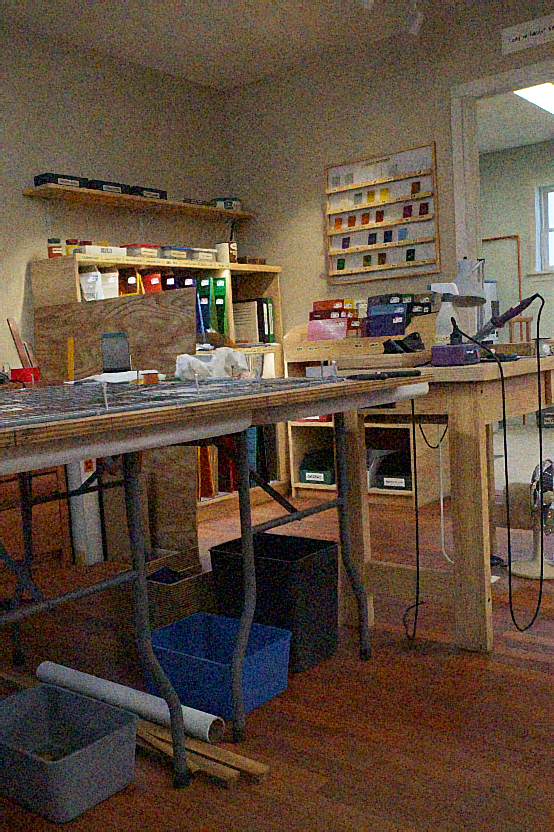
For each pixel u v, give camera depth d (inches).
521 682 75.75
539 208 275.61
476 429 81.01
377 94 170.42
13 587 118.11
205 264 169.90
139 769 64.11
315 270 185.38
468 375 79.64
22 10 144.25
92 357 142.07
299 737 67.75
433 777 60.34
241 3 146.89
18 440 37.94
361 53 171.70
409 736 66.78
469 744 64.88
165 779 62.37
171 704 60.21
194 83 187.89
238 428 54.37
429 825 54.44
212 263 171.59
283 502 75.01
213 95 193.02
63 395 67.05
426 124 164.24
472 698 73.04
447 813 55.69
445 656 82.99
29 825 57.30
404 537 133.67
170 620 87.56
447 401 82.68
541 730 66.44
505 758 62.41
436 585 85.93
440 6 153.62
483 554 82.08
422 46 162.89
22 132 151.88
